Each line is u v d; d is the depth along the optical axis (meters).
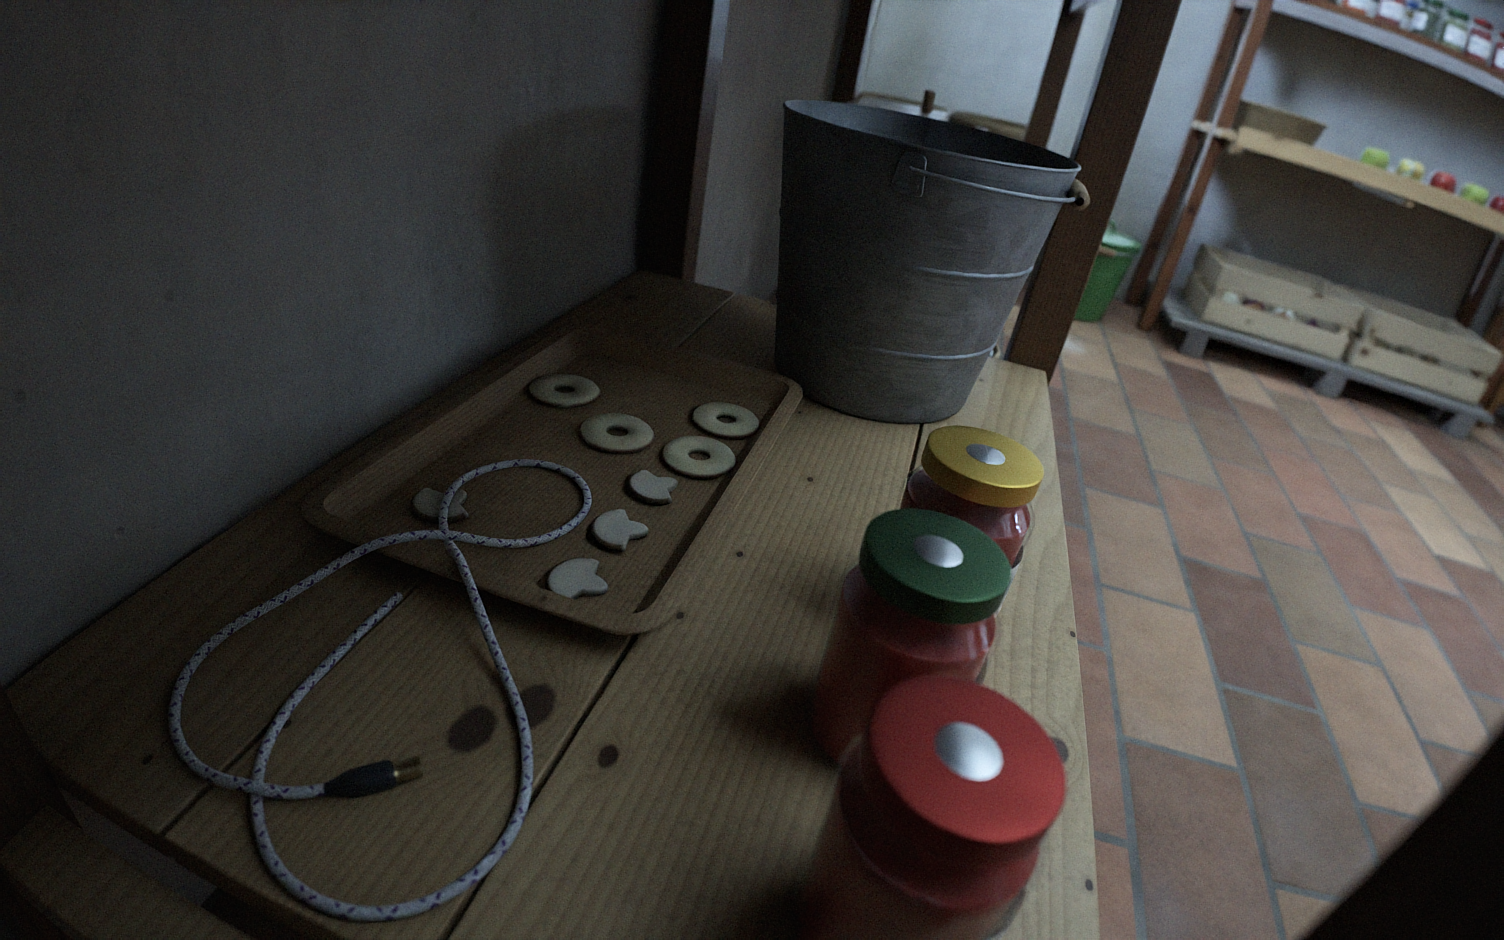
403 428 0.612
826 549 0.563
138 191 0.364
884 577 0.344
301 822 0.324
